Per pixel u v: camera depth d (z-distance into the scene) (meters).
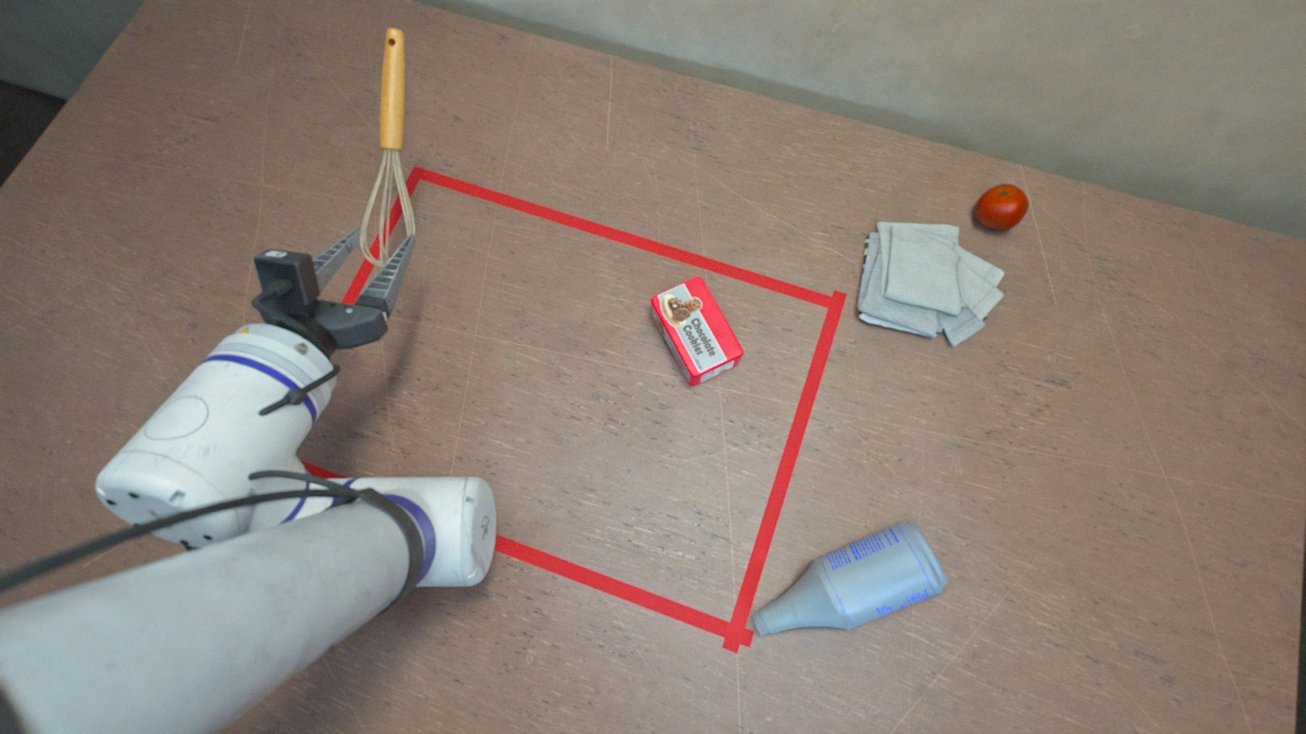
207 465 0.449
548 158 0.958
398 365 0.861
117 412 0.852
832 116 0.967
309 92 1.011
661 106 0.982
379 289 0.631
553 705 0.726
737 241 0.905
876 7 0.840
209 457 0.452
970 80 0.895
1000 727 0.705
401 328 0.878
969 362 0.838
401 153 0.969
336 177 0.959
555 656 0.742
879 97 0.975
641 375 0.846
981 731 0.705
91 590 0.247
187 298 0.902
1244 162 0.870
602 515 0.791
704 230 0.912
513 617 0.756
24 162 0.985
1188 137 0.864
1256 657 0.720
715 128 0.966
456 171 0.956
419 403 0.843
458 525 0.532
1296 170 0.856
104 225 0.945
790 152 0.949
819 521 0.781
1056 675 0.720
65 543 0.800
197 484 0.440
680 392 0.837
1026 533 0.769
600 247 0.908
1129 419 0.808
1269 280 0.862
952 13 0.813
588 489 0.801
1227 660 0.720
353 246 0.701
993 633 0.735
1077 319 0.853
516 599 0.763
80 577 0.786
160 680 0.234
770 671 0.730
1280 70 0.744
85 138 0.996
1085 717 0.706
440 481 0.567
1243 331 0.840
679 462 0.808
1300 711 1.443
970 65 0.873
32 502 0.817
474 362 0.859
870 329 0.857
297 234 0.930
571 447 0.819
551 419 0.831
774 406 0.828
